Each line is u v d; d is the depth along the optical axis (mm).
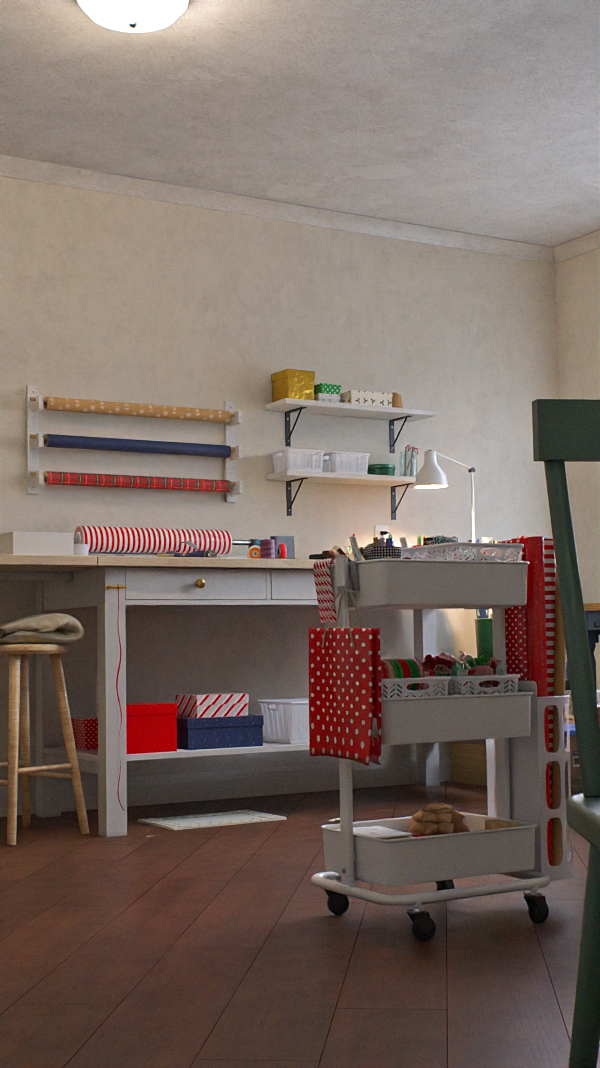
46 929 2963
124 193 5392
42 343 5186
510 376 6310
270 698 5563
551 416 1443
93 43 4170
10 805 4242
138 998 2370
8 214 5156
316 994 2376
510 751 3127
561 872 3052
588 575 6248
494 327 6284
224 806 5157
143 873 3670
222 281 5593
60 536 4388
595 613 5169
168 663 5349
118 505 5293
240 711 4828
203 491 5415
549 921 2957
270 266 5712
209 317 5551
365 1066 1969
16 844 4253
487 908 3112
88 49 4212
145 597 4515
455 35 4158
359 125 4869
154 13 3765
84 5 3777
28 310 5168
